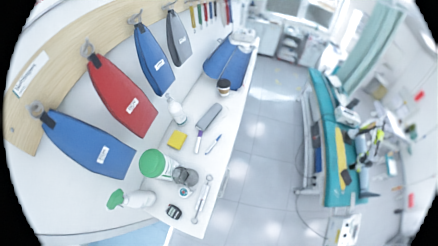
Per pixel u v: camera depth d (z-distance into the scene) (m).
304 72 2.425
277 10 2.034
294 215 0.981
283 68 2.442
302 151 1.415
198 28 0.640
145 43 0.279
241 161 1.375
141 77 0.383
